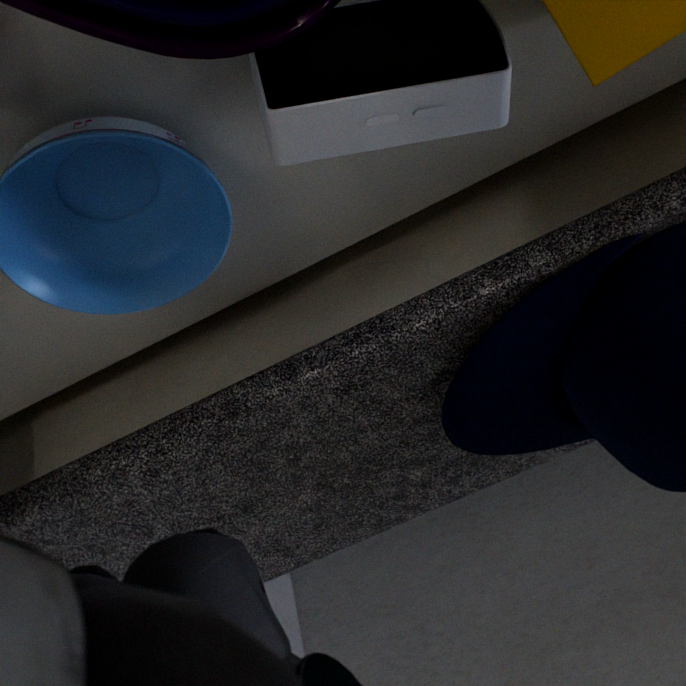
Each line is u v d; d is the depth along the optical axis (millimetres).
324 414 585
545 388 572
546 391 574
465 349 566
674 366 506
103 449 601
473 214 589
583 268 528
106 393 643
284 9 381
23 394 616
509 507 1738
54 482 603
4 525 608
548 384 570
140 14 362
